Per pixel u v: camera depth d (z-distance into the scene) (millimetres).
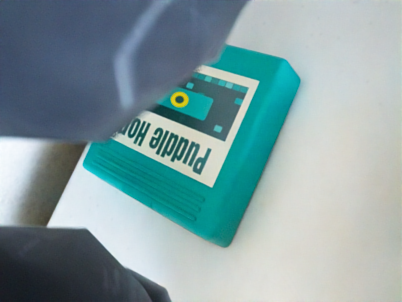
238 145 202
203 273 215
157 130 228
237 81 212
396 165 185
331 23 222
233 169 199
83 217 266
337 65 213
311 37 225
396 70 197
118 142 240
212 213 198
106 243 251
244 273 205
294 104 218
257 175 210
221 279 209
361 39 211
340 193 194
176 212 207
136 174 225
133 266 237
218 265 212
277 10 241
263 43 239
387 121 192
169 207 210
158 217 238
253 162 205
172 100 229
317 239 192
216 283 210
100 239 254
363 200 188
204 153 209
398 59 198
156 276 228
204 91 220
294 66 225
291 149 212
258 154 206
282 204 206
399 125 189
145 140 230
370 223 183
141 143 231
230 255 211
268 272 199
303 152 208
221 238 202
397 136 188
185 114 222
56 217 278
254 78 208
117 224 251
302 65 223
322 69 216
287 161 211
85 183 274
